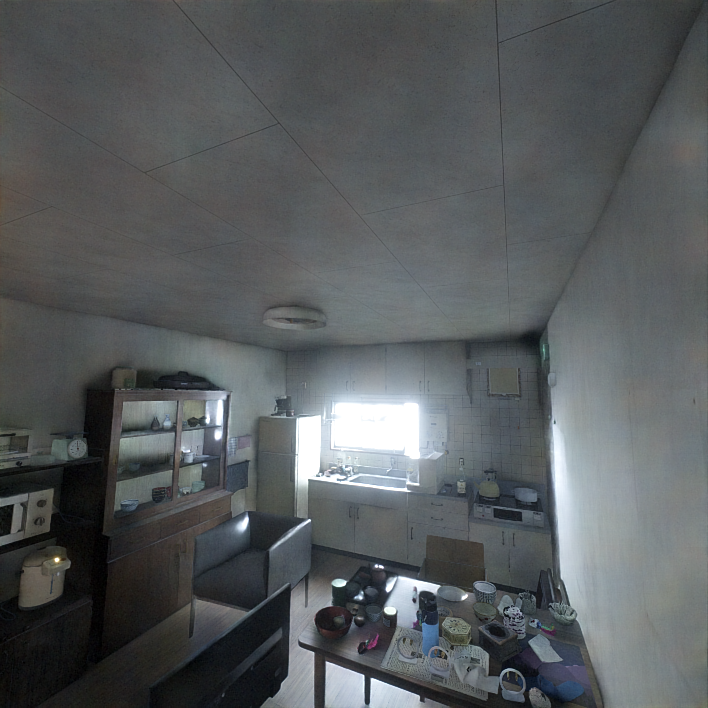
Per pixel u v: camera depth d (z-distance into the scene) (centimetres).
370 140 84.6
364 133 82.3
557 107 74.2
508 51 62.2
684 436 66.1
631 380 94.2
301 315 228.8
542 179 99.2
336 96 72.1
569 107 74.2
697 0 53.8
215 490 351.1
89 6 55.6
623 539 107.4
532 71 66.0
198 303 245.0
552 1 54.2
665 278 71.3
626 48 61.4
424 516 366.8
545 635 168.7
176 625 281.5
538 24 57.6
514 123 78.7
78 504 248.4
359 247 147.2
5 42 61.6
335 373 449.5
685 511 66.9
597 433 135.3
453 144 85.6
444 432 407.4
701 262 57.8
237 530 307.1
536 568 321.4
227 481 396.9
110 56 63.9
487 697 133.7
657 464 79.2
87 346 279.6
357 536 394.1
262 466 441.9
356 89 70.3
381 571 211.8
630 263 91.2
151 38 60.6
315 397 498.9
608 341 114.8
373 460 453.7
